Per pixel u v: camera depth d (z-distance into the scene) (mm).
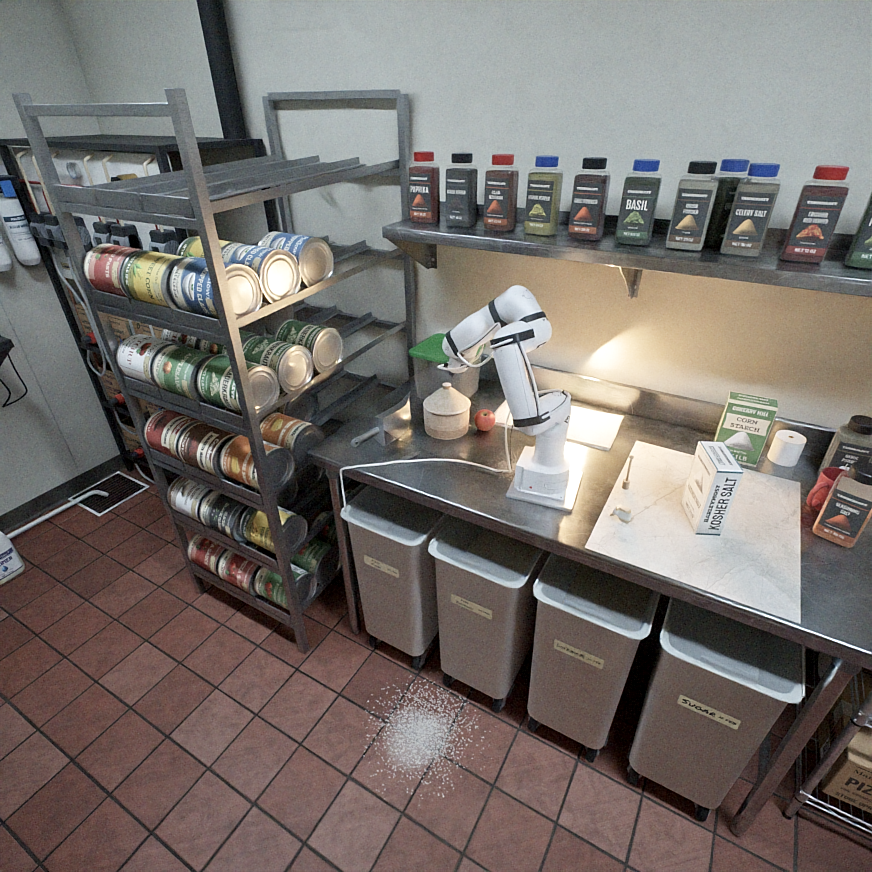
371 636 2066
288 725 1840
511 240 1502
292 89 1954
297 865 1500
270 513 1691
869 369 1468
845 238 1359
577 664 1489
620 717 1857
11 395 2551
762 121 1336
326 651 2089
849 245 1361
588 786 1669
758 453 1543
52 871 1492
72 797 1652
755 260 1291
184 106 1109
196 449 1754
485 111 1654
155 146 1764
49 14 2297
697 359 1685
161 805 1631
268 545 1833
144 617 2234
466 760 1738
